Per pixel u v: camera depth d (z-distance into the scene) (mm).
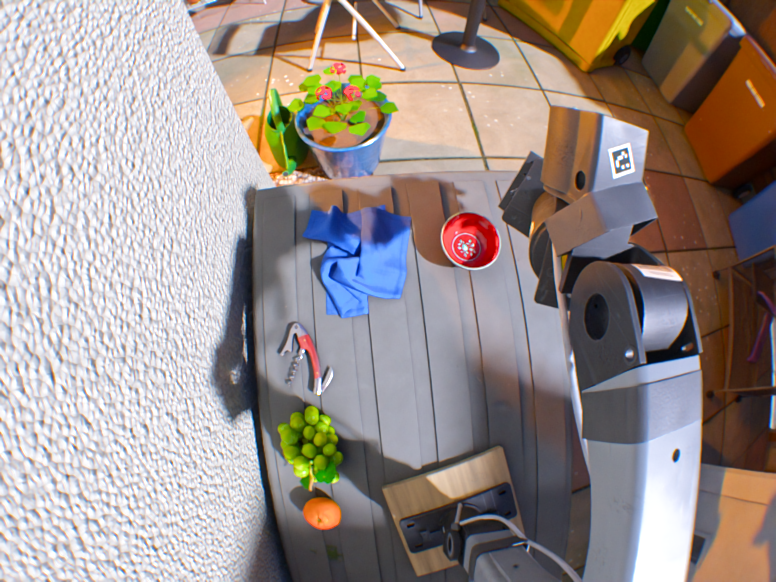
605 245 175
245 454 475
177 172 358
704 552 479
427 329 538
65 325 167
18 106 90
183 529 246
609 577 77
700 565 456
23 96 92
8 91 74
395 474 482
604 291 140
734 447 905
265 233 576
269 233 576
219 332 466
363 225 557
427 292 552
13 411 94
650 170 1294
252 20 1541
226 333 491
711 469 685
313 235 556
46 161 138
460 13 1544
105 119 203
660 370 107
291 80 1369
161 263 324
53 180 150
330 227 545
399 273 551
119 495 175
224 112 499
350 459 488
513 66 1418
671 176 1290
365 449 495
